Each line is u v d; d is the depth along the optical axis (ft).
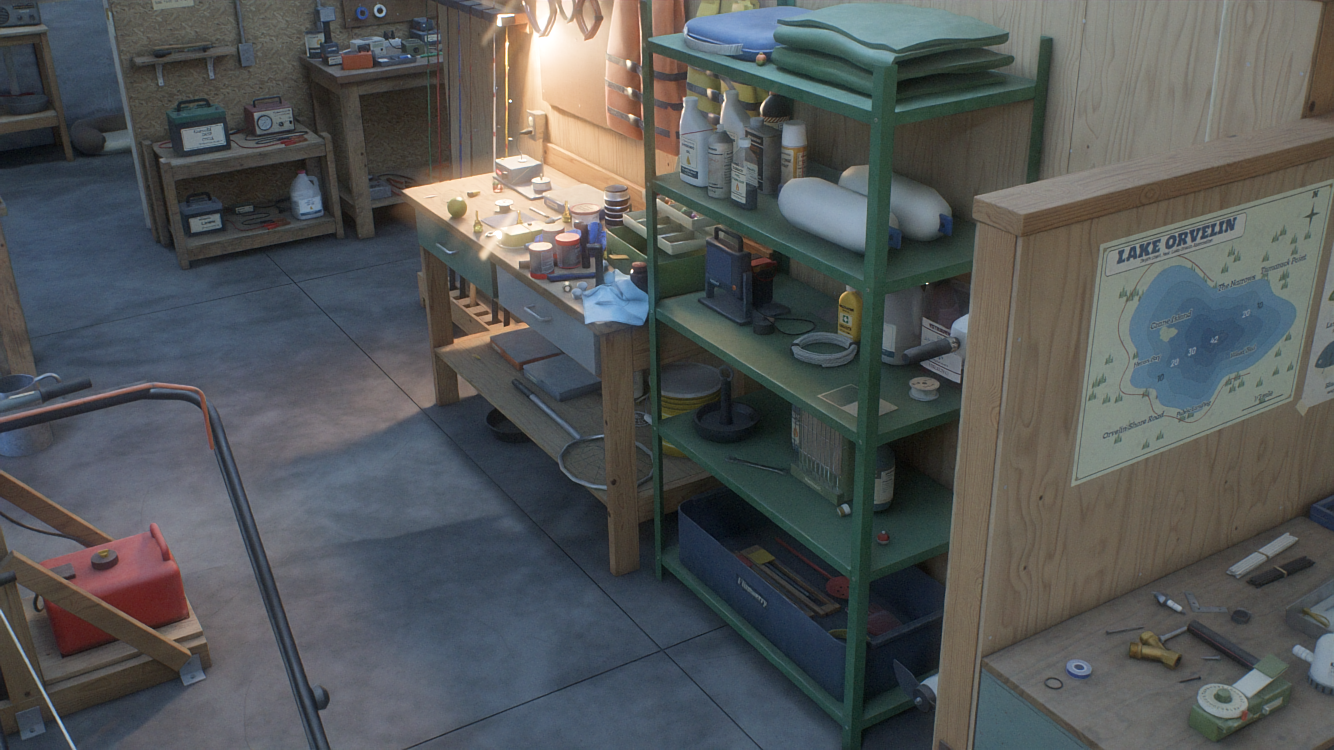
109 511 15.415
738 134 11.797
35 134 29.763
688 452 12.658
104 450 16.767
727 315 12.251
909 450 12.245
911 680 10.816
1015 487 7.402
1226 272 7.682
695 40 10.901
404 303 20.952
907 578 12.470
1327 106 8.172
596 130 16.053
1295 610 8.036
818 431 11.718
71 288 21.880
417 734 11.814
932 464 12.002
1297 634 7.927
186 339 19.871
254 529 7.187
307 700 6.946
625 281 13.040
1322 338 8.465
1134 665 7.701
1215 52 8.497
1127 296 7.294
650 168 11.959
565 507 15.256
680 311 12.449
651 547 14.459
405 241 23.571
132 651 12.426
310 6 23.663
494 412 17.124
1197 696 7.442
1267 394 8.370
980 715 7.957
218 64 23.211
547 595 13.692
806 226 10.425
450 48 19.365
